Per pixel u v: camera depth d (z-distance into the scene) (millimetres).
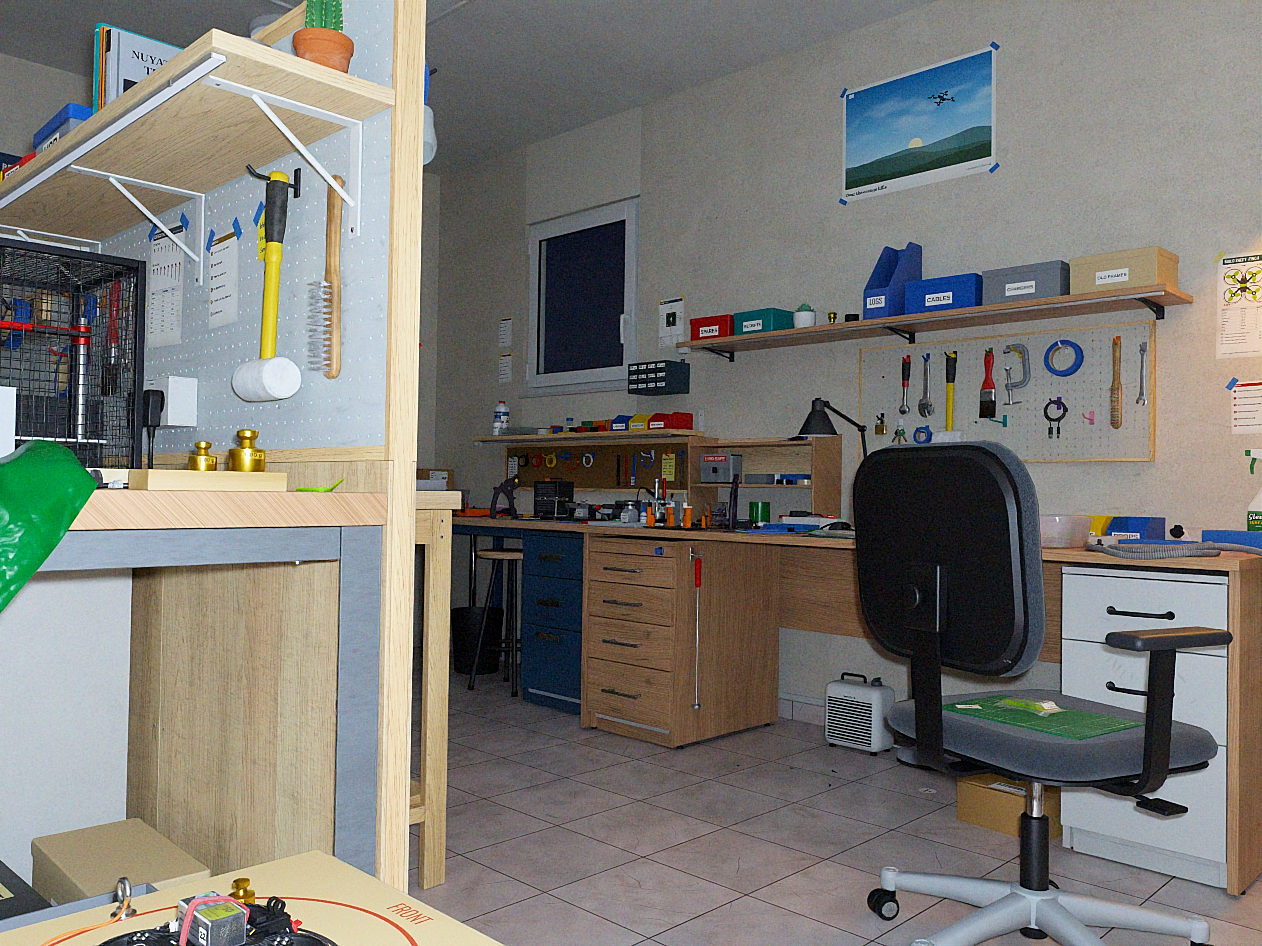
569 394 4822
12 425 1120
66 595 1652
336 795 1197
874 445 3642
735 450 4086
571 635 3865
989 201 3386
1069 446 3159
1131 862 2382
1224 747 2217
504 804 2775
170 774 1690
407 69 1265
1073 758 1637
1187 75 2970
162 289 1761
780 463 3929
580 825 2612
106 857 1464
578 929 1994
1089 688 2419
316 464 1372
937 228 3516
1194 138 2953
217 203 1617
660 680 3390
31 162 1545
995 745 1725
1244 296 2853
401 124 1259
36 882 1521
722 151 4203
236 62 1132
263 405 1488
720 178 4207
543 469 4913
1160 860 2338
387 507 1244
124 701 1716
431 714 2187
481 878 2246
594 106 4563
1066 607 2462
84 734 1671
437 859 2198
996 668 1673
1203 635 1625
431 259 5582
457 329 5475
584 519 3951
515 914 2059
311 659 1369
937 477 1752
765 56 4011
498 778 3023
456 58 4077
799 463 3867
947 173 3494
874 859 2403
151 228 1810
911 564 1802
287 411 1436
